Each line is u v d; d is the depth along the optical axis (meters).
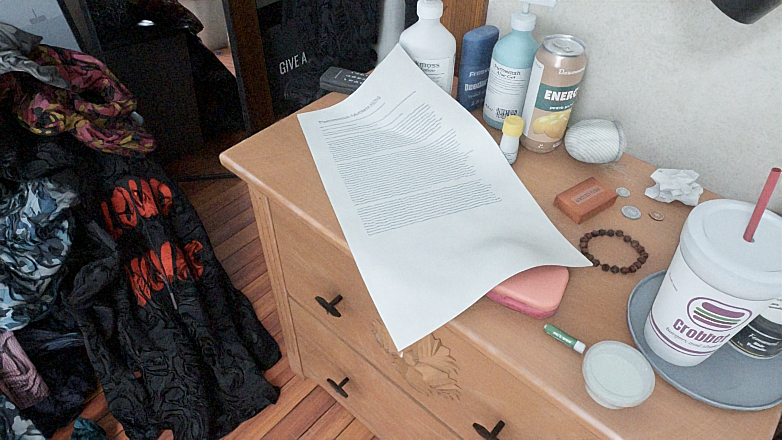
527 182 0.729
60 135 1.101
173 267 1.149
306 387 1.185
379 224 0.667
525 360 0.537
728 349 0.545
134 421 1.070
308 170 0.740
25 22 1.242
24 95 0.972
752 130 0.715
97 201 1.117
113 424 1.118
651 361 0.528
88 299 1.065
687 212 0.692
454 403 0.731
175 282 1.151
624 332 0.562
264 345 1.240
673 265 0.482
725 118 0.730
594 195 0.685
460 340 0.629
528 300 0.557
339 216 0.676
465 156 0.757
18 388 0.991
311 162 0.752
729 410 0.503
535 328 0.564
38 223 0.943
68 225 0.997
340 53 1.597
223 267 1.421
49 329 1.069
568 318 0.574
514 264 0.577
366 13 1.485
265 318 1.310
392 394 0.871
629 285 0.606
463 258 0.617
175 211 1.200
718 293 0.438
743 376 0.523
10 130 0.970
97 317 1.105
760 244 0.437
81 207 1.045
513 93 0.761
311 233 0.752
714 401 0.499
